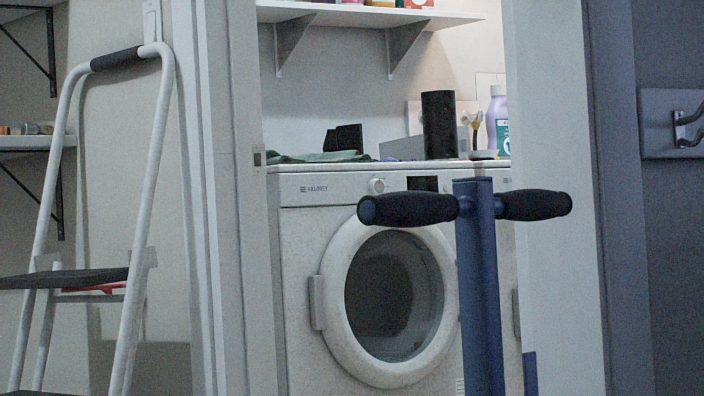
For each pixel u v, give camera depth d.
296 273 3.859
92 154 3.230
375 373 3.940
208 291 2.860
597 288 1.876
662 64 1.975
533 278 1.967
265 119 4.883
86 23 3.233
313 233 3.900
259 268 2.897
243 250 2.863
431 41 5.346
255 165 2.929
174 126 2.954
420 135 4.646
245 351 2.866
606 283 1.880
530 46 1.958
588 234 1.886
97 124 3.208
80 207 3.282
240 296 2.866
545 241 1.947
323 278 3.875
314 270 3.895
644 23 1.957
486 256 1.462
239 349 2.858
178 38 2.901
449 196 1.431
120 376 2.776
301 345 3.856
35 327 3.479
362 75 5.143
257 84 2.919
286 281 3.839
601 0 1.890
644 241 1.909
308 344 3.870
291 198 3.856
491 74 5.514
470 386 1.465
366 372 3.924
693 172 2.001
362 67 5.145
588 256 1.887
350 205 3.983
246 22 2.911
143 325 3.076
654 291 1.939
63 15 3.318
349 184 3.975
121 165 3.129
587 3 1.891
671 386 1.949
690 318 1.980
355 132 4.229
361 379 3.938
